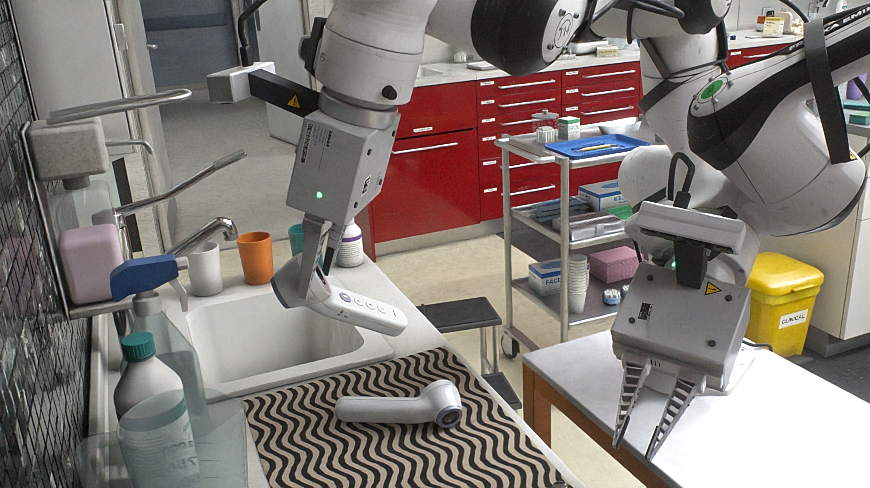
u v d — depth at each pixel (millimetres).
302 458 950
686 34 1019
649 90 1098
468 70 3939
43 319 815
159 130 4592
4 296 644
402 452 951
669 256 787
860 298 2669
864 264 2622
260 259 1463
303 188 674
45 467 675
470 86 3832
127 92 3722
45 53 1047
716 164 720
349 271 1524
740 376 1273
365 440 979
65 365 907
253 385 1102
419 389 1088
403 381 1111
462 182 3982
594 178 4299
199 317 1373
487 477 896
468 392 1074
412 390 1087
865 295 2675
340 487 894
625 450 1145
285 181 5520
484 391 1074
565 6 643
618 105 4212
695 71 1052
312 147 658
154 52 9681
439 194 3952
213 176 5768
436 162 3890
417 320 1300
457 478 897
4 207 718
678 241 689
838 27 646
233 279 1518
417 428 998
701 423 1165
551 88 4018
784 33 4724
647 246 789
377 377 1126
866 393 2563
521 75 683
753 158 694
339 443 976
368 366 1160
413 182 3874
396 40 632
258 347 1432
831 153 686
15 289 695
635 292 752
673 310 728
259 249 1455
